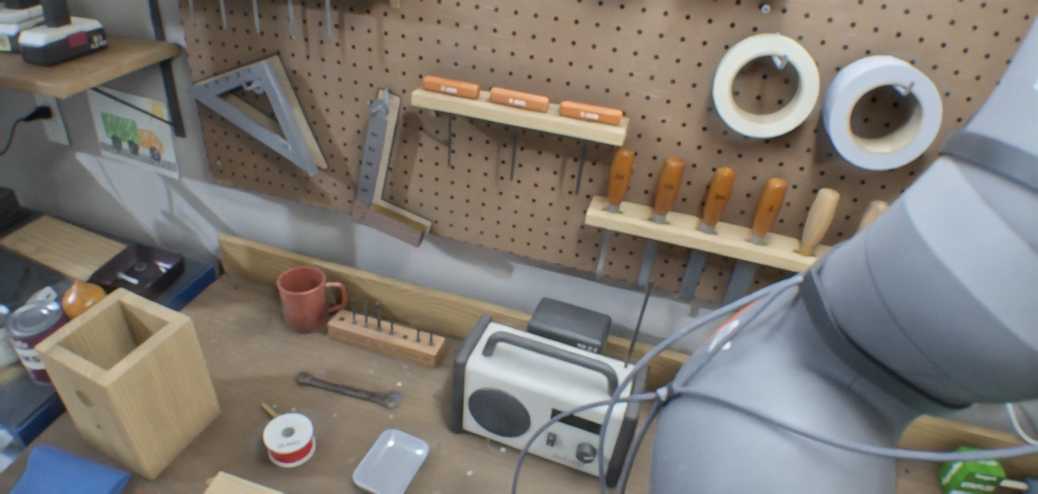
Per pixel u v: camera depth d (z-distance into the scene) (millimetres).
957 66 581
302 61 821
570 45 700
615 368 789
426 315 1018
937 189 274
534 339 823
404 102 809
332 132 872
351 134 863
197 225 1146
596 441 764
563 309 876
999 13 540
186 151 1047
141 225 1203
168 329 720
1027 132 237
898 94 616
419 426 862
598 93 721
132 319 770
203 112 926
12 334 770
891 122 634
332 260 1082
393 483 774
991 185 244
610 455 769
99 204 1213
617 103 721
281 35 809
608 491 796
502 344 809
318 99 848
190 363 760
